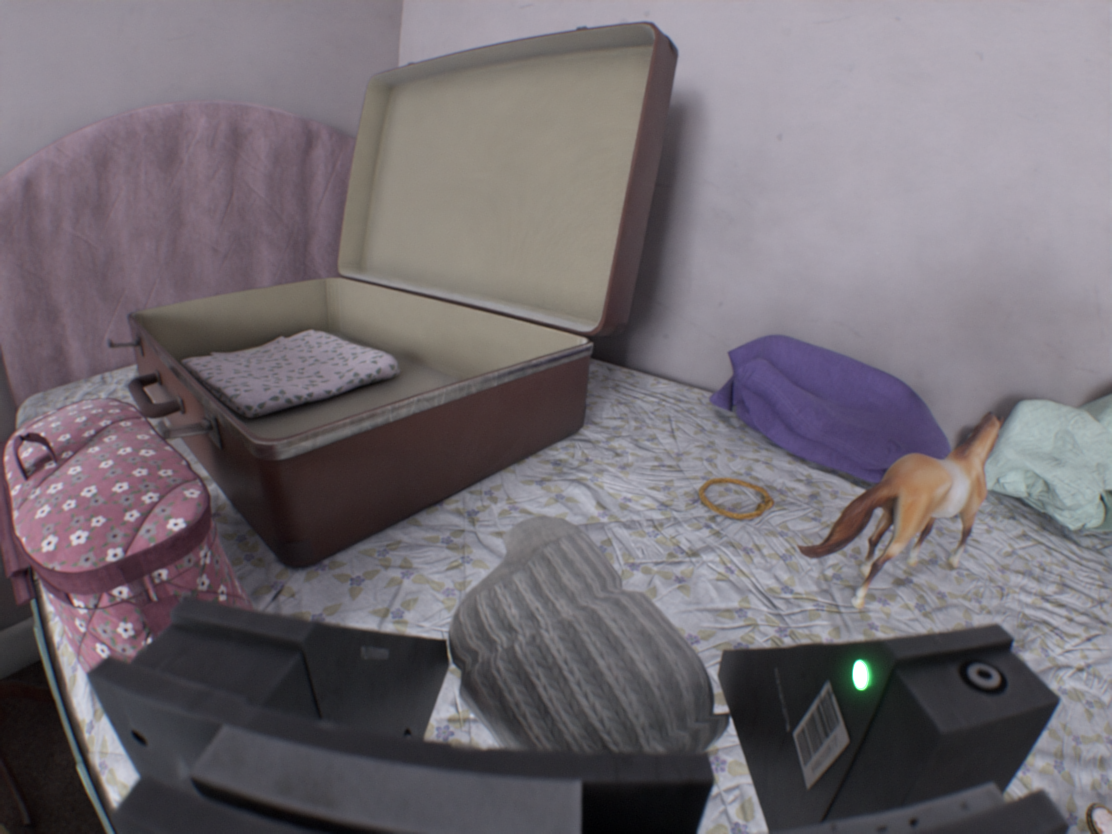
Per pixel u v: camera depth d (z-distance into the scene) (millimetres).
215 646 62
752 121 701
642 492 526
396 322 836
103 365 704
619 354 973
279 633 64
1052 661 300
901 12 516
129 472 208
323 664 70
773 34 633
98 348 689
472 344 736
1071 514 471
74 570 151
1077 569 407
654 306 901
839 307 719
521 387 518
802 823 78
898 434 594
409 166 863
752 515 489
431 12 967
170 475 218
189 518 196
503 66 712
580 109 647
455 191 801
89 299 652
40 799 435
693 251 828
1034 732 50
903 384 654
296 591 347
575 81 645
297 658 63
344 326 947
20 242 517
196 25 667
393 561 394
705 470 578
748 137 714
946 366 647
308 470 345
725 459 607
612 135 626
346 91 993
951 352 637
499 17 880
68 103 537
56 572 147
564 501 500
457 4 923
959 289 606
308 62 890
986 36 459
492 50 662
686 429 682
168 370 473
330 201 998
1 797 386
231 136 771
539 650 135
